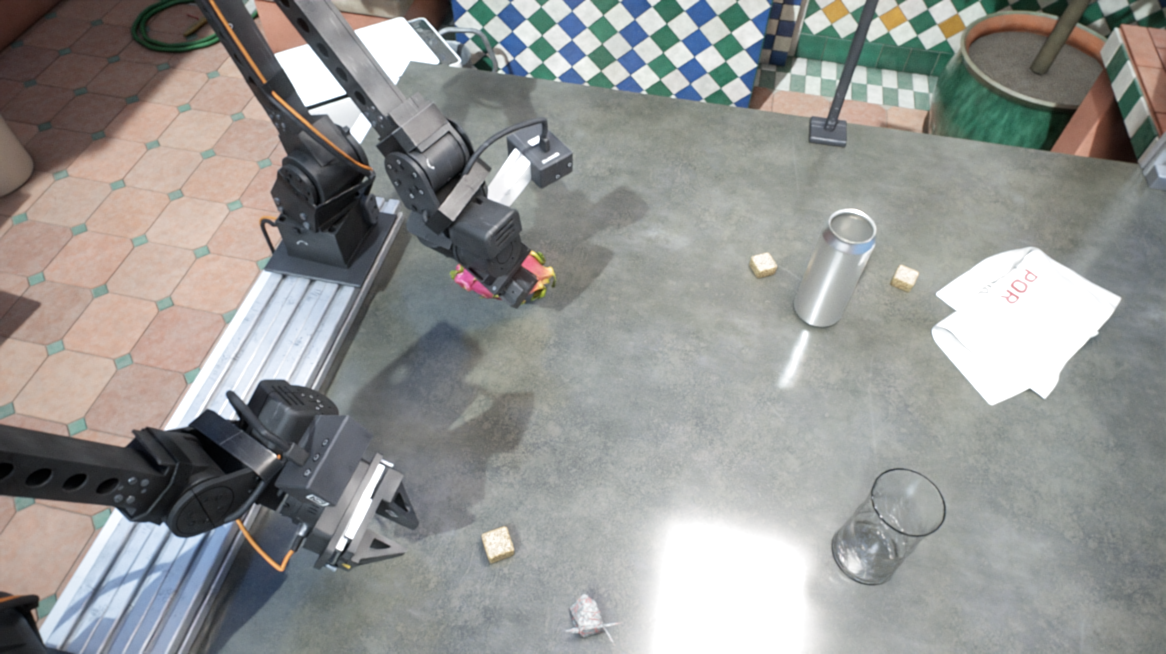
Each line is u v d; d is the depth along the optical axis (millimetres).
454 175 790
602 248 1123
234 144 2502
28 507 1730
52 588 1622
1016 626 804
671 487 893
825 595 820
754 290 1079
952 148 1277
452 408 953
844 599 818
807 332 1036
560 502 879
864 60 2813
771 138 1283
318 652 775
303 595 810
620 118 1308
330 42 717
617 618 801
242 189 2373
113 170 2414
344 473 604
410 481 892
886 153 1266
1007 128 2080
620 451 921
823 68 2823
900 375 996
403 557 837
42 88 2662
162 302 2096
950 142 1286
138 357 1984
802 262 1114
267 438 576
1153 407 973
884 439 938
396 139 741
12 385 1926
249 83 851
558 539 852
